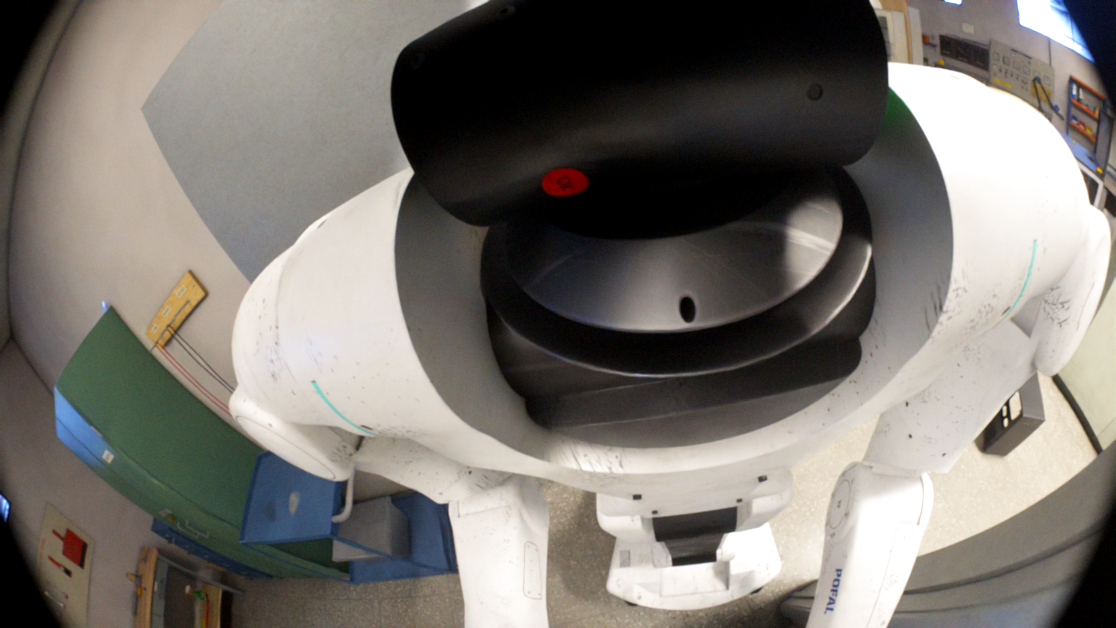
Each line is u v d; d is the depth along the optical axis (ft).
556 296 0.231
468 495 0.918
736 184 0.198
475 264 0.355
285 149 1.614
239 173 1.570
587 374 0.346
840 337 0.279
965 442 0.336
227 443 3.233
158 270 1.947
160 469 1.889
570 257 0.224
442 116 0.171
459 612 3.729
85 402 1.019
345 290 0.254
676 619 2.942
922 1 6.194
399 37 1.433
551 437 0.408
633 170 0.191
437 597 3.976
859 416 0.293
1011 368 0.200
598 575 3.731
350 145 1.755
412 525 4.595
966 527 1.568
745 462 0.406
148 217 1.622
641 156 0.178
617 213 0.220
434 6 1.365
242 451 3.452
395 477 0.760
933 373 0.218
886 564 0.431
